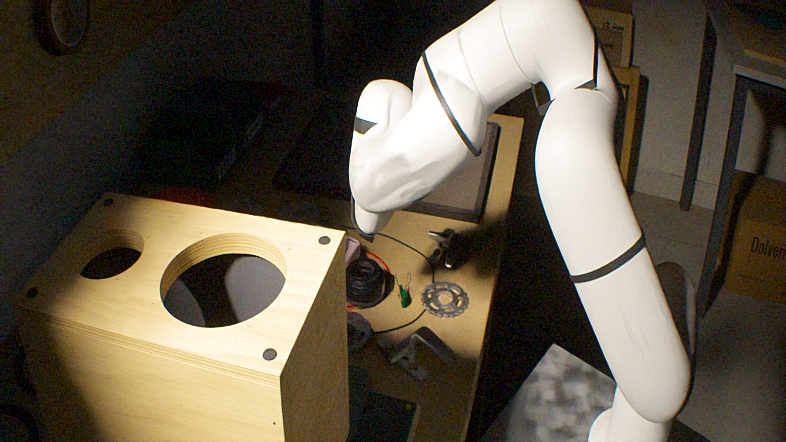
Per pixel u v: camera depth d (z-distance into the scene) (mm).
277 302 592
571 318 2357
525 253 2636
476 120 687
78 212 1152
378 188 751
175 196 1169
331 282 636
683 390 615
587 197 578
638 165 2865
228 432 581
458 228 1135
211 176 1243
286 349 550
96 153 1179
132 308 598
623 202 575
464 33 691
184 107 1356
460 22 2904
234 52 1627
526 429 959
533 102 2815
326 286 622
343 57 2413
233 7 1590
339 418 723
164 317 587
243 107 1432
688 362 613
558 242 622
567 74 642
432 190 741
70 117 1097
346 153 1305
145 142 1261
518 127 1376
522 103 2852
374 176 744
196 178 1257
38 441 857
